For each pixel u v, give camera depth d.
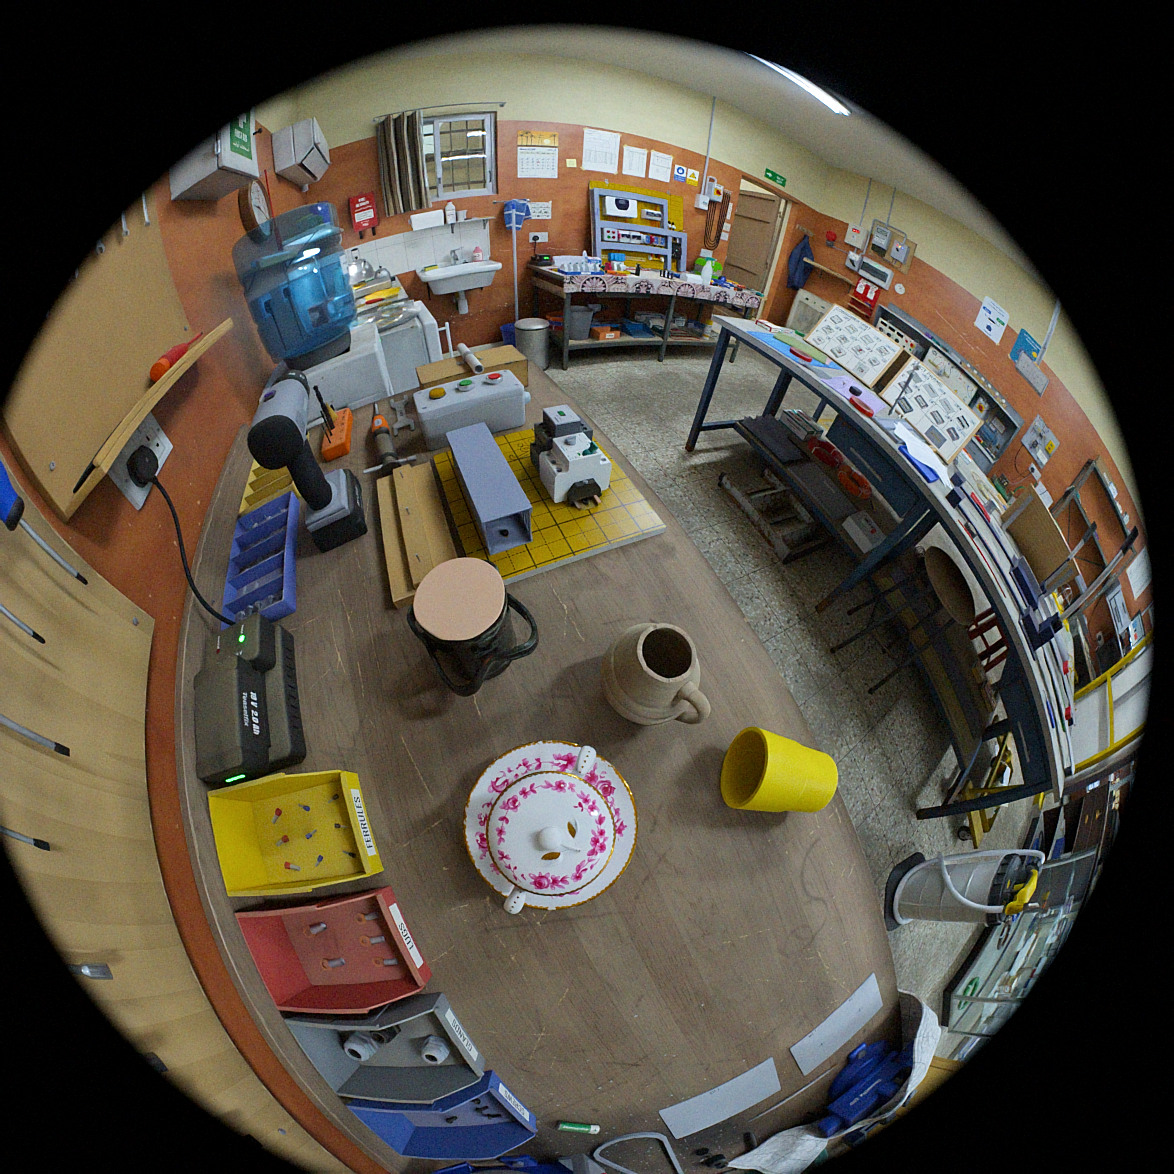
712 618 0.416
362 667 0.378
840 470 1.574
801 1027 0.173
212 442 0.407
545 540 0.446
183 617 0.300
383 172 0.799
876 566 1.330
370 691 0.366
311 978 0.203
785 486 1.668
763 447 1.649
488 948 0.252
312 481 0.351
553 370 2.297
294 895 0.253
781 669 1.279
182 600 0.310
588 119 0.710
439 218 1.273
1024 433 0.844
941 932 0.599
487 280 1.675
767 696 0.372
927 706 1.182
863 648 1.326
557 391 0.645
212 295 0.296
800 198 1.237
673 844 0.303
